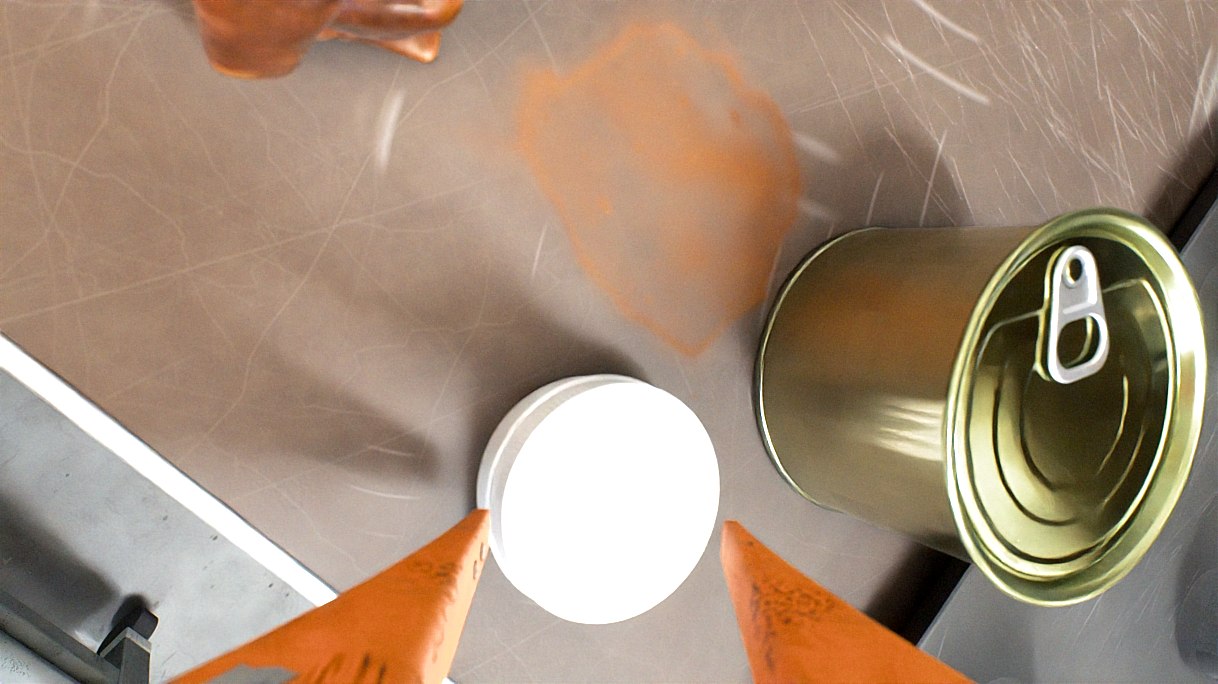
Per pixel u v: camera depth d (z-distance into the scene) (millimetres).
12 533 976
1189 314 247
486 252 233
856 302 248
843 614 156
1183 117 367
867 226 291
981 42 309
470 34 225
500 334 238
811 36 274
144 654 955
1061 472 233
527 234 238
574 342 248
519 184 236
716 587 281
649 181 254
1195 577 403
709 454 243
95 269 193
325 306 216
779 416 270
